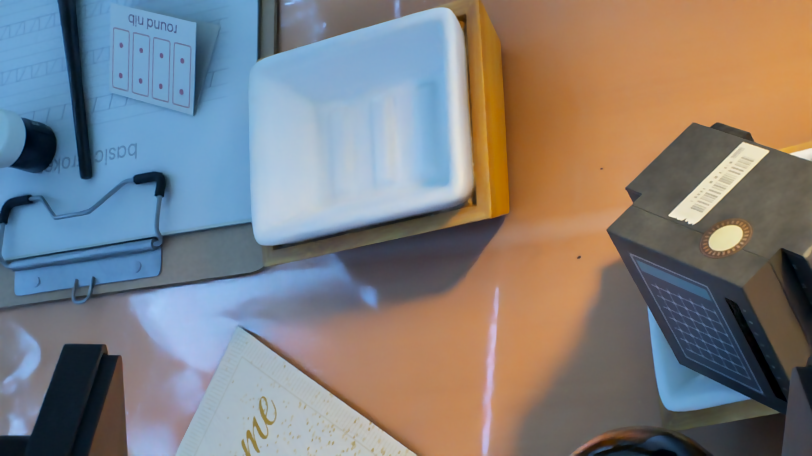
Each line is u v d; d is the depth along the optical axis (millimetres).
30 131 975
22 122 971
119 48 959
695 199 648
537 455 795
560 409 792
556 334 799
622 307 782
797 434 239
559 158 811
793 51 754
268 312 894
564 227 805
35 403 978
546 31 826
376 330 855
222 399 899
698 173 658
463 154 784
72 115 986
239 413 891
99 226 962
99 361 238
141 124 955
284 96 860
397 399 842
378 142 838
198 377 914
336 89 855
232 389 896
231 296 910
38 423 223
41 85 1004
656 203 656
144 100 954
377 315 856
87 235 966
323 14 903
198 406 907
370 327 857
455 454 819
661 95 787
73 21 988
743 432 741
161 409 925
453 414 823
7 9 1029
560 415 791
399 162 833
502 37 839
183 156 934
